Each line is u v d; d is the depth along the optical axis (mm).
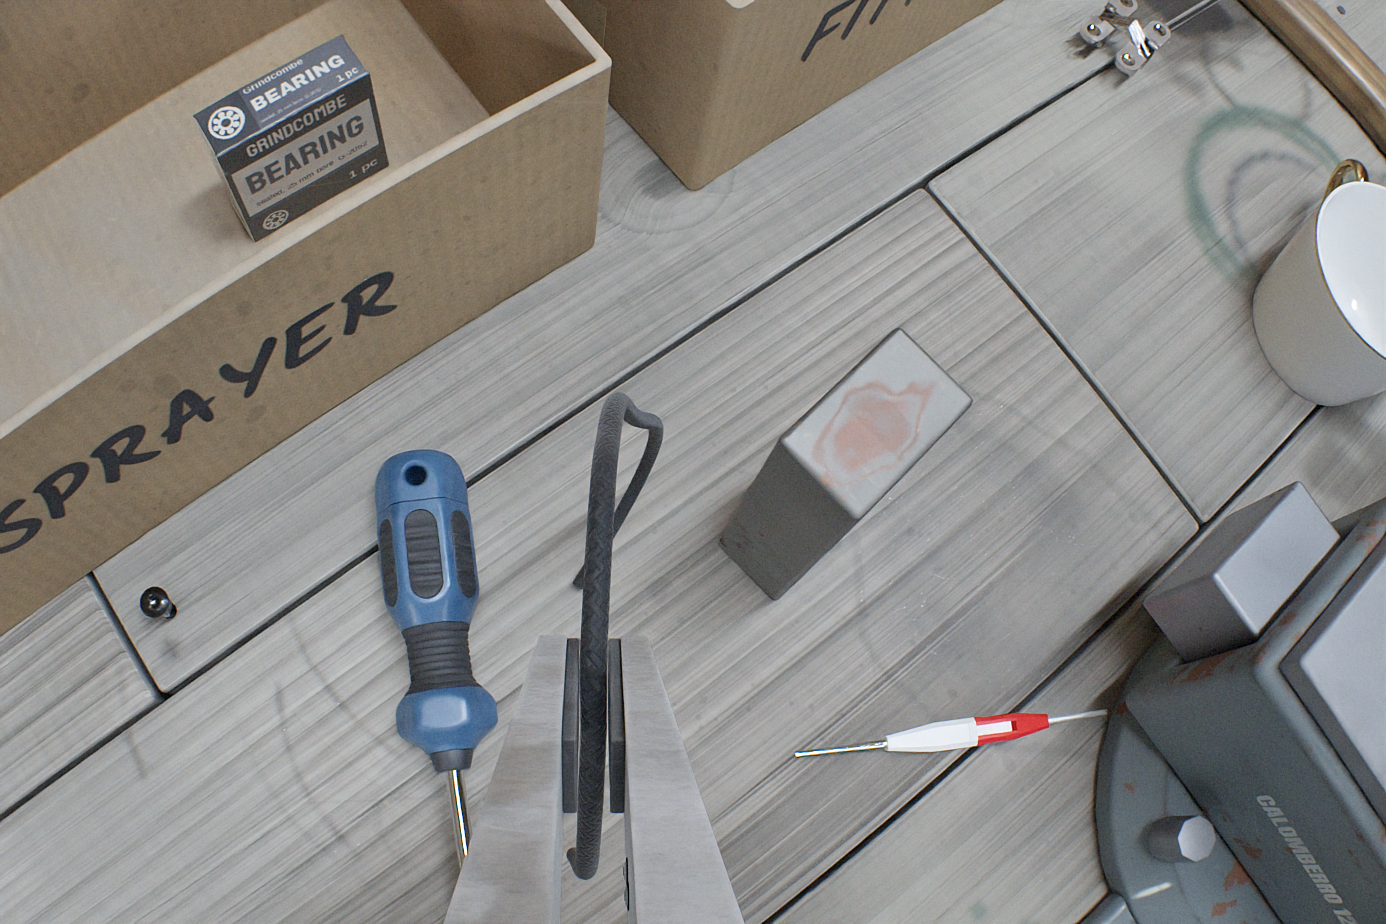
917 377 299
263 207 389
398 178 298
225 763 353
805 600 395
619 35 402
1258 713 295
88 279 393
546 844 119
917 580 402
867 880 368
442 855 353
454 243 351
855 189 449
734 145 425
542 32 340
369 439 393
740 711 381
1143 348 444
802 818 372
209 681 360
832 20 385
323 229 293
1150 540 419
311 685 365
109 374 278
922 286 439
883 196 450
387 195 301
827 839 370
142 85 408
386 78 435
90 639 358
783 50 380
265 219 397
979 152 464
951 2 449
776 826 370
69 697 351
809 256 444
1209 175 479
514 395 405
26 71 355
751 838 368
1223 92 497
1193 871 350
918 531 408
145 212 405
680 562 394
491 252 374
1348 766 276
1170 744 350
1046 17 495
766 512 333
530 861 116
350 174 409
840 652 391
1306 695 279
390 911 345
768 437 412
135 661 360
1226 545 329
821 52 404
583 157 358
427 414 399
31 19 337
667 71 391
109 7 360
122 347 274
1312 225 405
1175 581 342
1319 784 285
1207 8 515
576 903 354
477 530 388
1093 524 418
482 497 392
